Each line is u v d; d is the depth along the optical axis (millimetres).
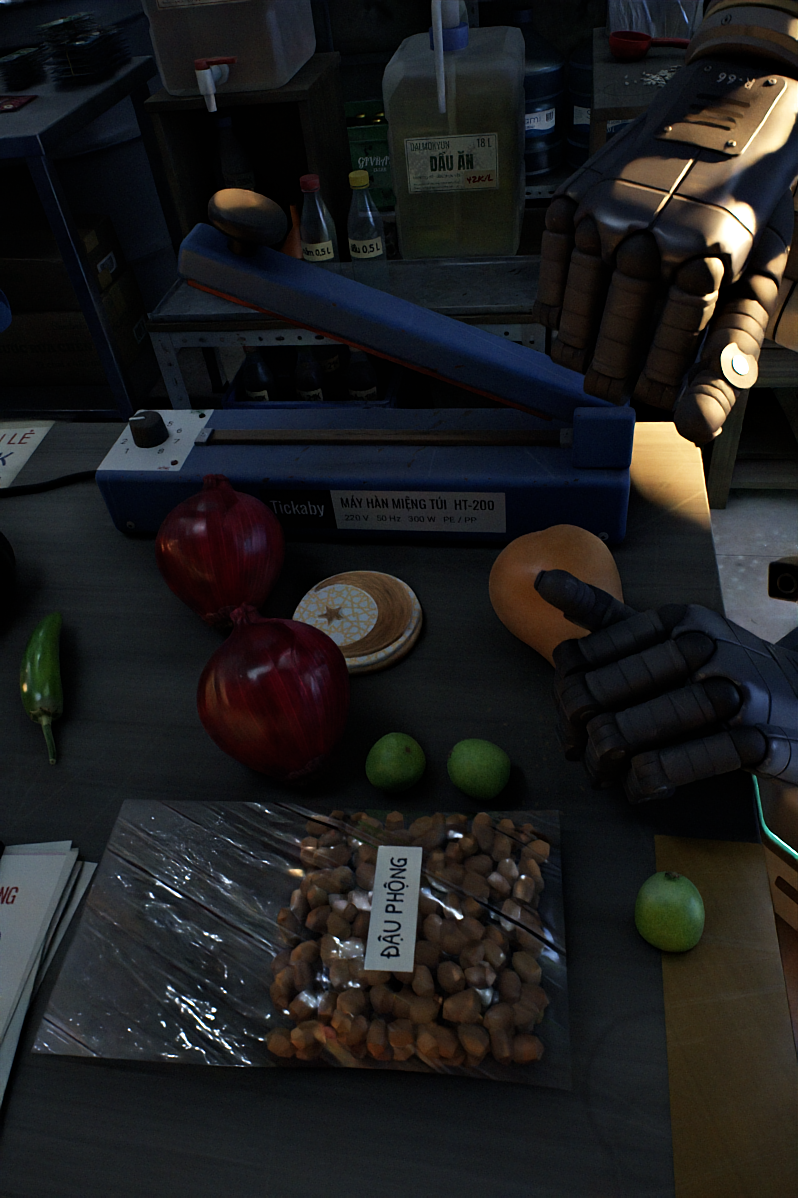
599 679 352
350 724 442
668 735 338
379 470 510
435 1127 306
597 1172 291
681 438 592
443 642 477
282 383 2050
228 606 474
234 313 1576
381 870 343
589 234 310
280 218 446
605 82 1326
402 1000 310
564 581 363
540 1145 299
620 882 365
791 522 1644
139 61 1724
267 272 456
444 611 494
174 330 1614
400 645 465
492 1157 298
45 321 1789
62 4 1880
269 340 1600
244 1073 326
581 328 332
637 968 338
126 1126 317
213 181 1815
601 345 325
